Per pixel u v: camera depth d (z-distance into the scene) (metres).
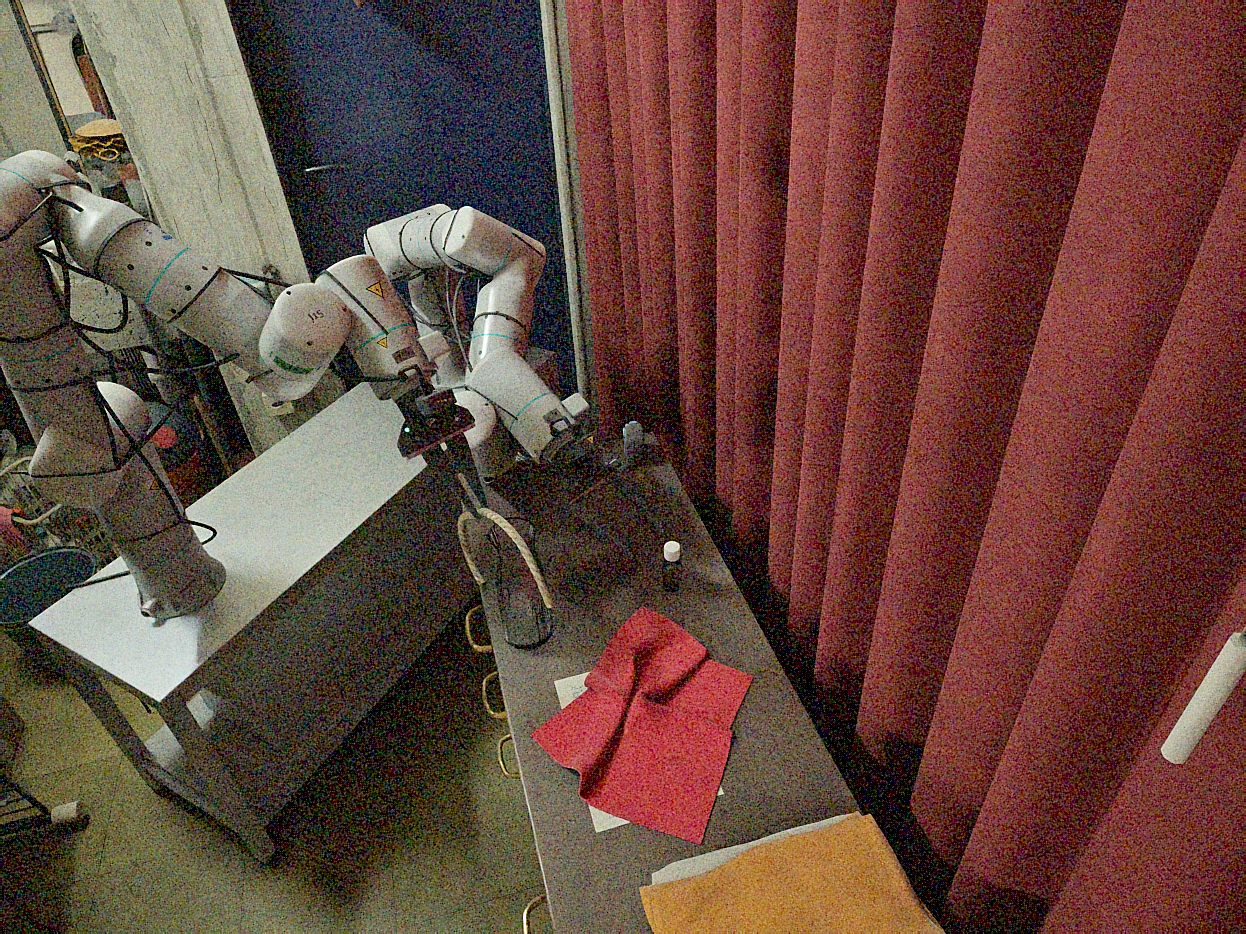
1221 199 0.492
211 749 1.528
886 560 1.066
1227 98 0.517
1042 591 0.802
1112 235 0.612
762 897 0.904
